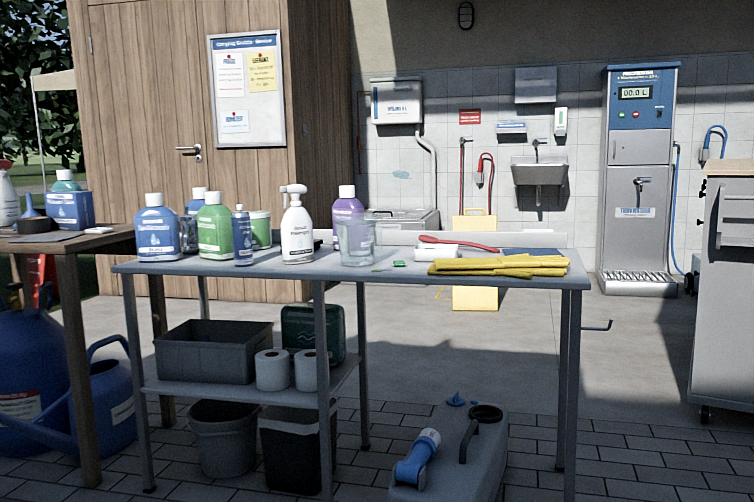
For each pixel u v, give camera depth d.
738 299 1.993
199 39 3.731
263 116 3.702
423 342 3.091
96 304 4.027
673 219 4.195
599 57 4.330
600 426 2.142
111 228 1.919
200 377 1.759
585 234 4.573
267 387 1.685
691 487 1.756
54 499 1.779
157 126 3.918
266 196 3.808
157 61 3.832
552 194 4.581
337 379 1.763
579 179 4.511
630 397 2.374
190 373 1.765
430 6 4.568
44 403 2.016
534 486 1.782
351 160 4.878
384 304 3.840
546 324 3.338
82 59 3.971
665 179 4.030
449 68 4.607
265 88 3.662
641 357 2.801
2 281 4.827
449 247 1.680
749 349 2.002
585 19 4.308
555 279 1.374
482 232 1.803
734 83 4.134
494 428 1.738
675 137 4.291
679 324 3.277
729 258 1.986
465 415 1.825
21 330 1.984
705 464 1.877
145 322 3.578
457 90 4.622
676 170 4.139
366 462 1.941
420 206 4.865
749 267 1.961
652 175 4.046
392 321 3.469
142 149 3.978
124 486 1.839
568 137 4.477
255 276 1.551
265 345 1.863
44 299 4.201
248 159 3.794
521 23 4.423
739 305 1.995
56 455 2.037
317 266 1.591
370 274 1.477
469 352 2.927
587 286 1.339
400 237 1.873
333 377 1.779
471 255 1.689
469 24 4.458
